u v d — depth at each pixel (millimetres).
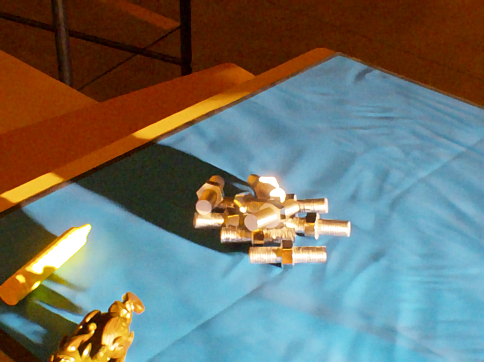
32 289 649
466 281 668
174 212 739
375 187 771
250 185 757
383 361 600
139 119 1260
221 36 3185
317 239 710
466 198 758
